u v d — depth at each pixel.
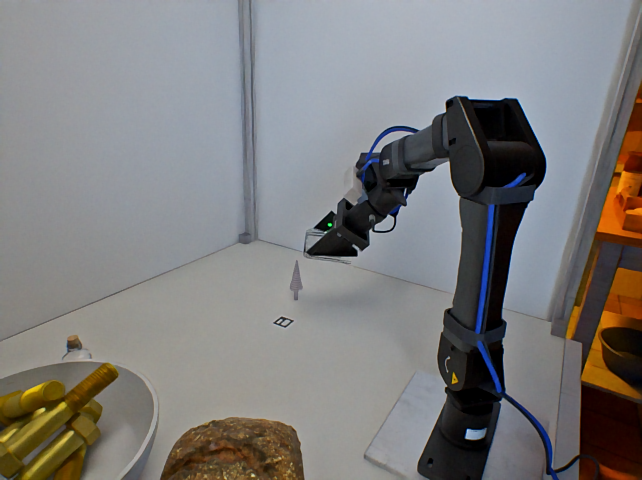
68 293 0.847
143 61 0.874
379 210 0.753
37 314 0.803
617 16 0.704
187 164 1.035
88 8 0.759
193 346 0.766
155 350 0.750
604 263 1.322
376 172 0.733
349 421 0.611
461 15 0.827
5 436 0.498
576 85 0.762
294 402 0.643
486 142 0.447
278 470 0.451
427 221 0.991
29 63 0.699
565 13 0.740
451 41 0.850
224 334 0.807
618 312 2.635
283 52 1.064
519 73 0.803
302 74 1.053
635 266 1.290
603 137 0.763
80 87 0.778
